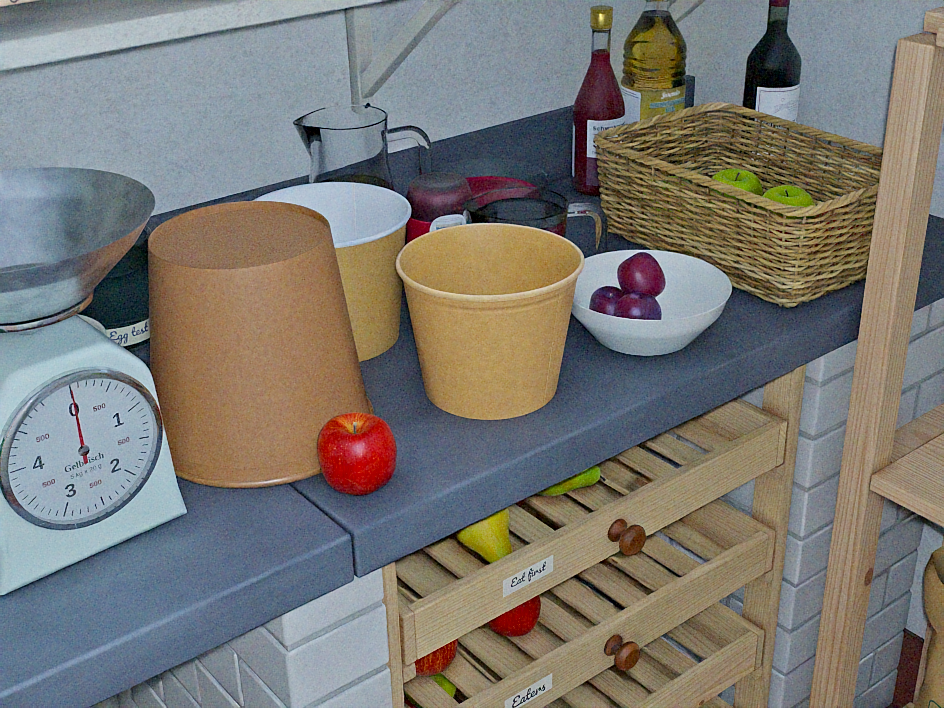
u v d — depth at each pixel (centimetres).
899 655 196.2
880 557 179.7
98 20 110.7
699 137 171.4
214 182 150.0
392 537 109.5
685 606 155.1
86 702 94.9
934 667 158.9
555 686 143.6
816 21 173.9
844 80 173.3
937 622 155.7
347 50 155.1
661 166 149.8
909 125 130.3
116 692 96.4
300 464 113.5
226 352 108.4
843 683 164.7
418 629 125.1
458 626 128.9
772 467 156.4
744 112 168.4
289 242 112.8
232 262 109.1
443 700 143.1
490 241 130.5
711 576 156.5
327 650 115.3
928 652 162.6
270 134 152.5
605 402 125.2
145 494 105.3
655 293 133.6
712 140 172.8
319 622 113.4
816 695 168.0
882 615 187.0
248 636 118.6
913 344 163.8
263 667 118.0
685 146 170.7
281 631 111.7
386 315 133.5
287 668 113.2
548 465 119.4
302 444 113.0
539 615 156.0
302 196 140.2
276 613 104.0
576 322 141.3
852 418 148.4
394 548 110.1
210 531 107.1
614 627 146.9
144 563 103.3
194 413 111.4
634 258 133.6
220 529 107.3
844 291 147.1
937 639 159.2
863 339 143.5
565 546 135.5
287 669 113.2
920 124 129.3
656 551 167.1
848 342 145.7
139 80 139.6
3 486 95.2
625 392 126.9
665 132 167.6
